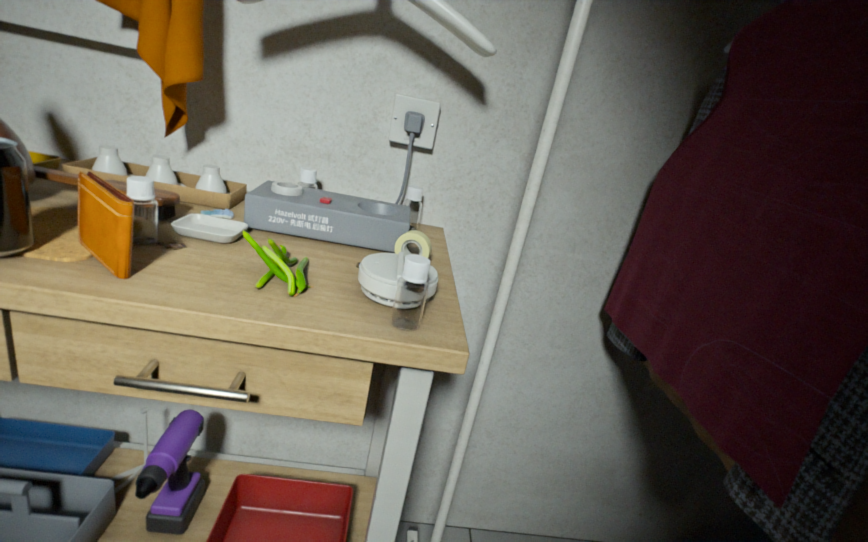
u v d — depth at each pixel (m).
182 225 0.678
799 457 0.510
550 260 1.022
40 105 0.859
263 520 0.962
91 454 1.025
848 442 0.494
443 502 0.824
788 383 0.533
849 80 0.521
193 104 0.871
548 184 0.960
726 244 0.666
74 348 0.516
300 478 1.082
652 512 1.321
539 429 1.192
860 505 0.516
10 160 0.476
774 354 0.555
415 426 0.588
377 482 0.636
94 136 0.883
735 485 0.616
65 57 0.832
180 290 0.518
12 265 0.496
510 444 1.206
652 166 0.956
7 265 0.494
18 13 0.766
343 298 0.580
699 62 0.887
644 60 0.881
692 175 0.770
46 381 0.529
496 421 1.176
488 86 0.885
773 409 0.547
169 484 0.912
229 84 0.861
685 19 0.859
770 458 0.542
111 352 0.520
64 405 1.097
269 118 0.886
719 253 0.677
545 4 0.839
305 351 0.507
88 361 0.522
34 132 0.875
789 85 0.603
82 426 1.121
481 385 0.733
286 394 0.551
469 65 0.869
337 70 0.862
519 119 0.909
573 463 1.240
